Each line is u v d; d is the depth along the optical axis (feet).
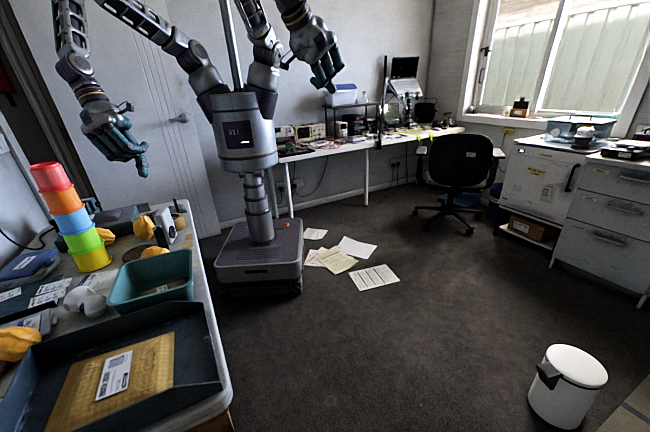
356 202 10.531
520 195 6.916
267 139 5.256
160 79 6.728
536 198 6.606
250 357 4.837
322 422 3.844
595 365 3.371
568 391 3.333
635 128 6.094
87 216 2.938
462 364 4.479
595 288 5.809
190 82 4.869
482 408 3.878
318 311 5.715
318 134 8.758
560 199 6.176
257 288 5.907
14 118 6.213
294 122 8.986
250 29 4.121
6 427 1.538
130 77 6.473
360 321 5.413
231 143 5.044
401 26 9.306
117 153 3.178
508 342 4.786
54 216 2.757
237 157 5.154
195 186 8.019
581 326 4.991
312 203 10.392
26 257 3.070
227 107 4.770
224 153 5.208
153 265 2.721
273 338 5.173
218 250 8.057
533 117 7.794
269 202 9.672
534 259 6.799
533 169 6.507
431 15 9.627
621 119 6.205
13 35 5.548
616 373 4.212
